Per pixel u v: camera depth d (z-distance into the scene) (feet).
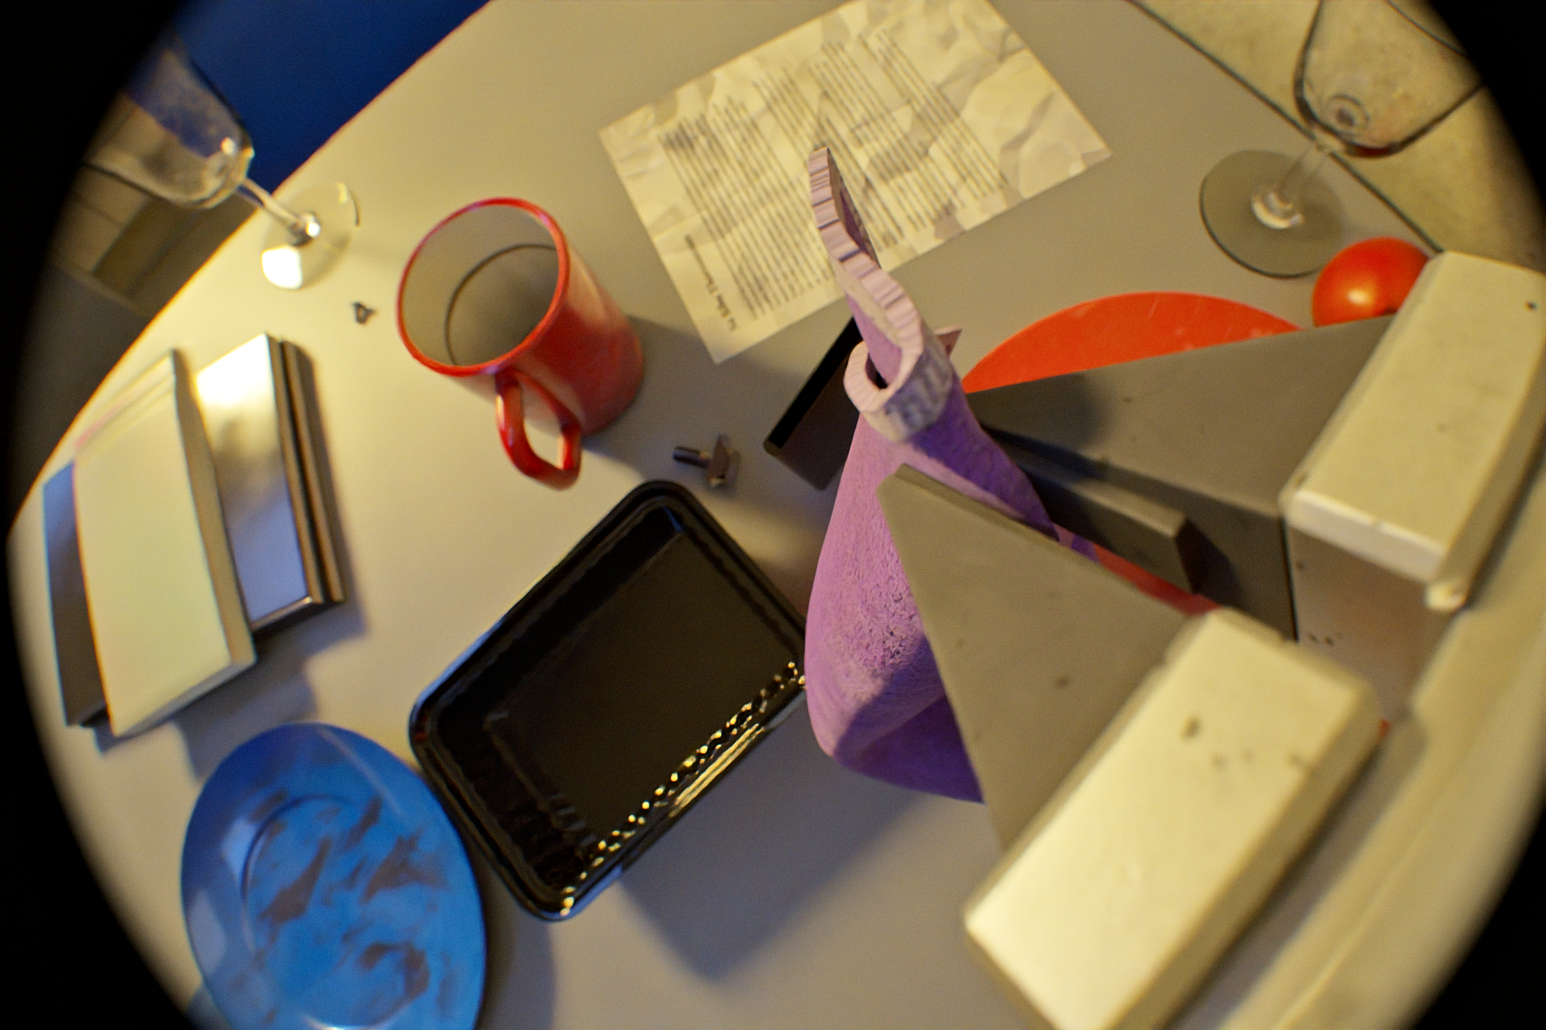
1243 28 1.127
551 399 0.992
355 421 1.240
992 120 1.191
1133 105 1.165
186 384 1.235
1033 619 0.175
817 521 1.093
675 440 1.150
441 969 0.995
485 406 1.209
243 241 1.375
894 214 1.178
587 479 1.157
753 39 1.293
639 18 1.341
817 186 0.253
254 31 1.471
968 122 1.196
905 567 0.217
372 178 1.353
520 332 1.180
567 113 1.314
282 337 1.267
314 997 1.027
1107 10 1.211
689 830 1.027
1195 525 0.181
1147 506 0.189
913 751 0.756
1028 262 1.132
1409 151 1.024
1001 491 0.217
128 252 4.344
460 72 1.379
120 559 1.149
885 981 0.951
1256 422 0.166
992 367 0.809
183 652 1.091
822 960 0.967
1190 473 0.170
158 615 1.113
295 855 1.079
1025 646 0.172
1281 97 1.168
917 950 0.954
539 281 1.110
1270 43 1.105
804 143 1.229
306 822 1.087
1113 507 0.196
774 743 1.036
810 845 1.001
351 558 1.187
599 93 1.314
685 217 1.229
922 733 0.744
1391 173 1.085
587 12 1.364
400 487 1.200
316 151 1.807
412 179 1.336
